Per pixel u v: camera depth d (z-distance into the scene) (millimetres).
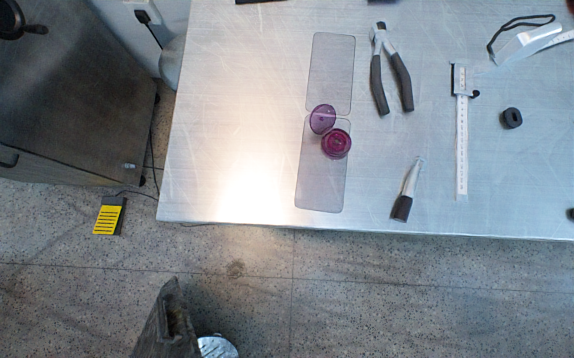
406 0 430
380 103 377
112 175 954
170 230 1135
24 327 1051
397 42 412
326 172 364
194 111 387
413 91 393
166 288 928
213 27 420
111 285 1086
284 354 1025
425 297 1069
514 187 359
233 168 367
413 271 1092
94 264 1105
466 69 393
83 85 808
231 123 382
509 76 398
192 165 368
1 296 1078
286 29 419
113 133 949
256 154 371
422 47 410
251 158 370
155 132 1239
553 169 364
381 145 373
